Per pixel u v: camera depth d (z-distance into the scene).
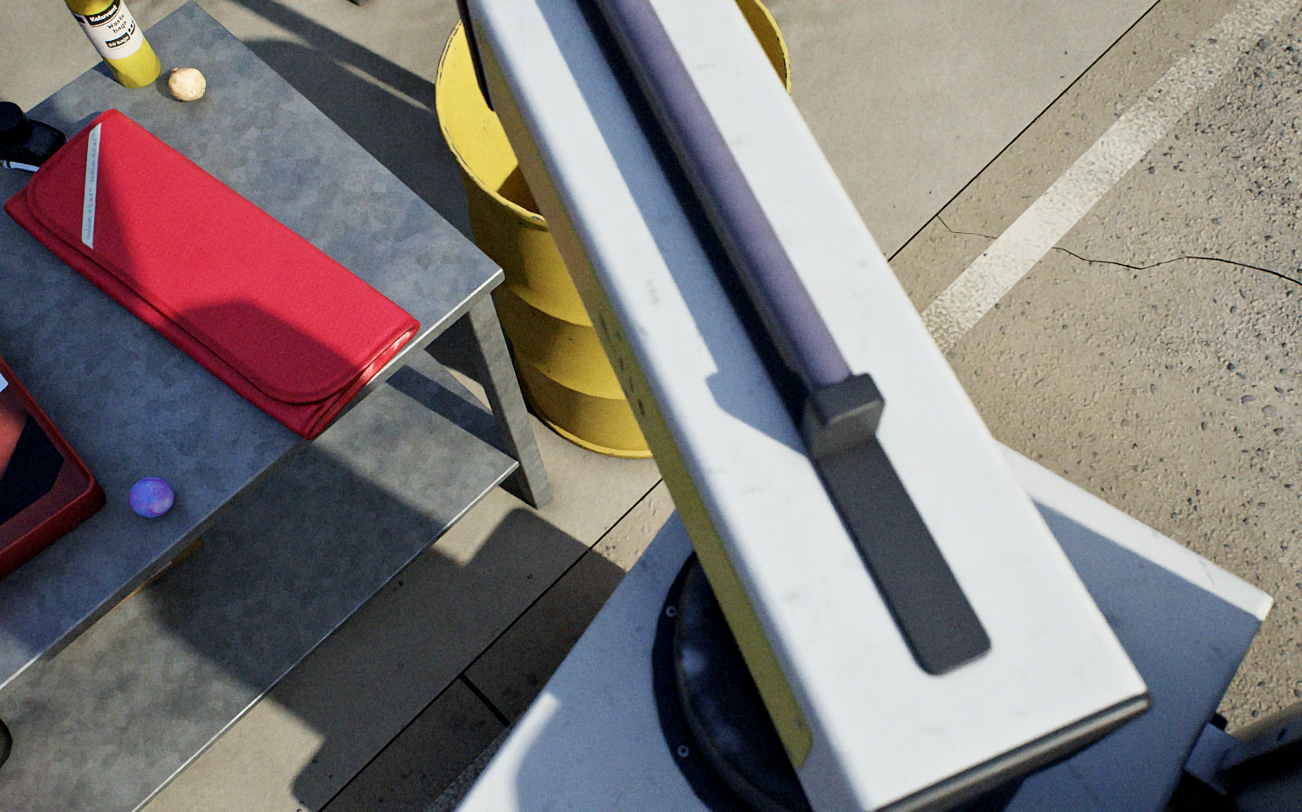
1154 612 0.516
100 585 1.067
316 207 1.228
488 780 0.496
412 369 1.650
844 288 0.408
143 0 2.179
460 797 1.579
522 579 1.700
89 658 1.498
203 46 1.321
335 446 1.606
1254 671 1.611
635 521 1.730
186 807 1.589
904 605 0.358
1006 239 1.906
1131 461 1.741
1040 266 1.883
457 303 1.175
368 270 1.194
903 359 0.396
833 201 0.423
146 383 1.149
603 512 1.738
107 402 1.142
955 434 0.384
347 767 1.601
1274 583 1.660
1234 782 0.484
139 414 1.136
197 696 1.472
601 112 0.444
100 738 1.456
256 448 1.117
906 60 2.063
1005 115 2.007
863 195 1.952
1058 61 2.048
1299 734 0.422
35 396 1.148
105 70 1.311
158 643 1.502
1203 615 0.514
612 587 1.690
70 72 2.116
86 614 1.056
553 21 0.462
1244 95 2.002
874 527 0.369
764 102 0.443
